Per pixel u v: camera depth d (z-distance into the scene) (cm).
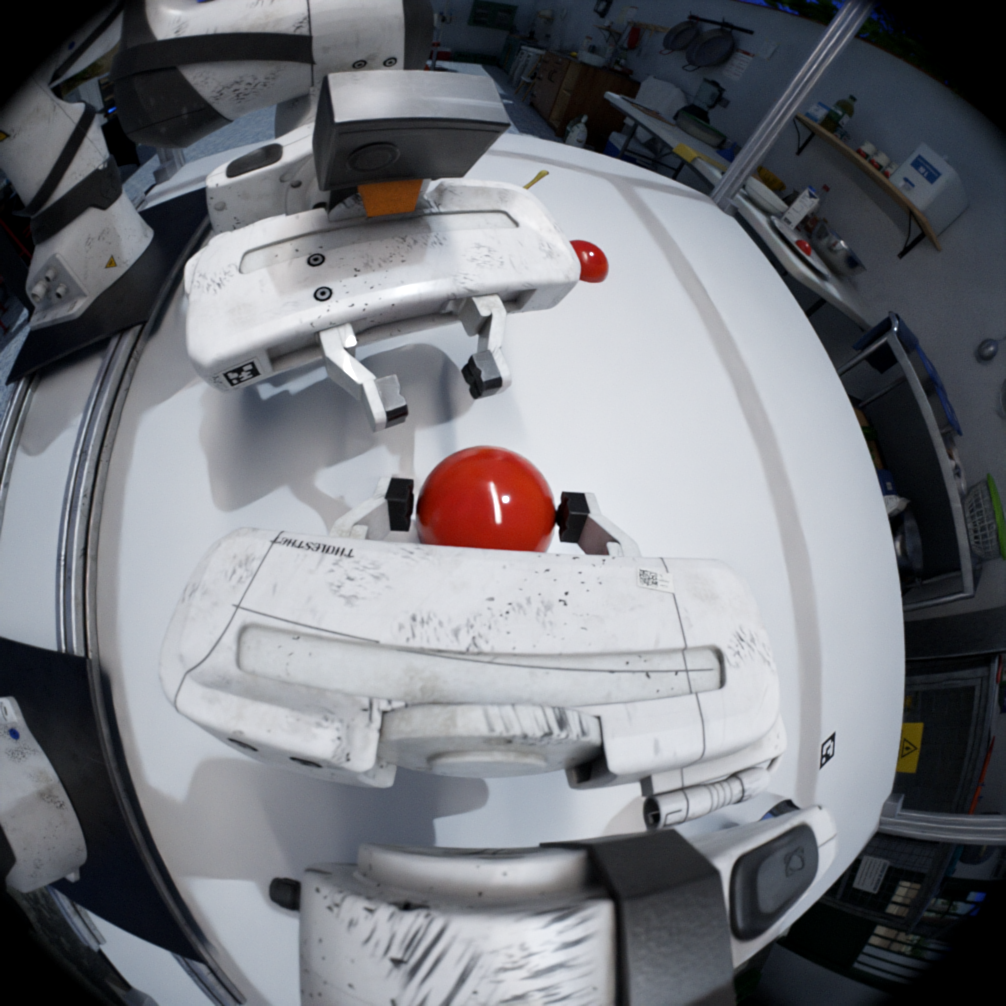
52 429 18.6
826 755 25.8
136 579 18.7
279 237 12.1
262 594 9.7
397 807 18.8
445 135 8.7
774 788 23.6
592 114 188.9
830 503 35.9
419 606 10.3
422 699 8.4
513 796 20.5
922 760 48.8
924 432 70.2
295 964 10.4
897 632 34.6
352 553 11.3
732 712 8.2
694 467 31.2
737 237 55.7
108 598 17.5
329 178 9.5
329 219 13.0
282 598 9.7
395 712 7.5
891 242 58.4
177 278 26.2
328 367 14.4
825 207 82.1
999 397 32.7
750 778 7.5
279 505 23.0
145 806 13.0
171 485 21.4
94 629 16.1
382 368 27.6
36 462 17.2
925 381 59.4
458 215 15.7
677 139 85.8
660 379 33.5
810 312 101.0
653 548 27.9
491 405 28.5
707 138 102.5
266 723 6.1
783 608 29.4
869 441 87.4
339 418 25.7
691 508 29.8
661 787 7.7
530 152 47.3
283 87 8.2
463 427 27.5
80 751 10.3
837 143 47.4
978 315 32.2
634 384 32.4
